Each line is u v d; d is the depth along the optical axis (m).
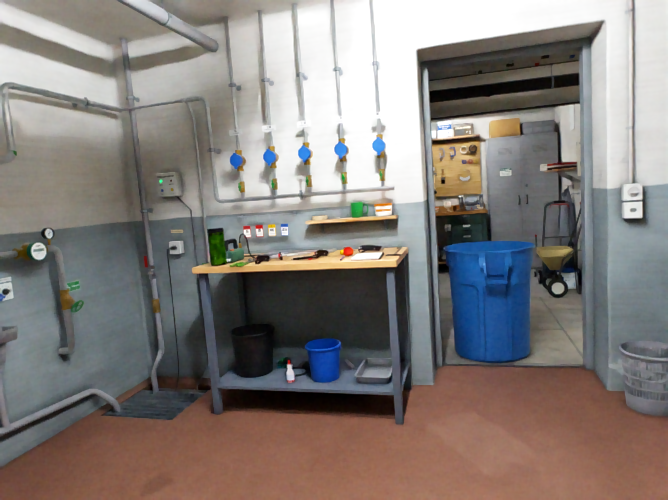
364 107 2.813
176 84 3.109
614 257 2.574
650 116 2.438
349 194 2.909
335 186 2.925
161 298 3.367
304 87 2.889
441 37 2.649
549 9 2.491
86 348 2.898
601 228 2.681
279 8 2.788
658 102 2.421
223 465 2.203
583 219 2.902
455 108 4.830
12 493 2.100
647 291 2.555
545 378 2.901
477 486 1.906
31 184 2.572
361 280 2.964
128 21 2.805
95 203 3.017
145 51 3.133
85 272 2.916
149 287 3.379
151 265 3.349
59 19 2.699
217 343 3.297
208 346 2.701
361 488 1.951
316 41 2.831
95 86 3.059
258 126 3.002
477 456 2.118
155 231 3.303
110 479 2.155
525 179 6.459
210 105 3.067
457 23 2.617
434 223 3.101
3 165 2.416
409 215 2.832
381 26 2.723
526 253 3.136
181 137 3.153
